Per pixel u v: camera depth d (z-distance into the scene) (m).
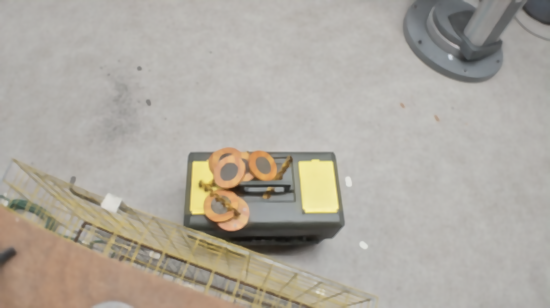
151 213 1.294
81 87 1.508
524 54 1.798
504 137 1.540
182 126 1.457
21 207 1.250
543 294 1.237
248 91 1.553
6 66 1.541
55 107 1.458
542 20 1.923
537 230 1.353
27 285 0.336
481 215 1.371
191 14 1.727
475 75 1.622
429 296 1.227
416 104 1.580
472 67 1.643
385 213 1.351
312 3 1.812
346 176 1.407
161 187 1.339
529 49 1.823
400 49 1.716
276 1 1.802
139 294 0.344
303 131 1.484
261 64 1.621
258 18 1.743
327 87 1.589
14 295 0.329
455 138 1.517
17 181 1.307
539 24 1.936
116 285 0.346
